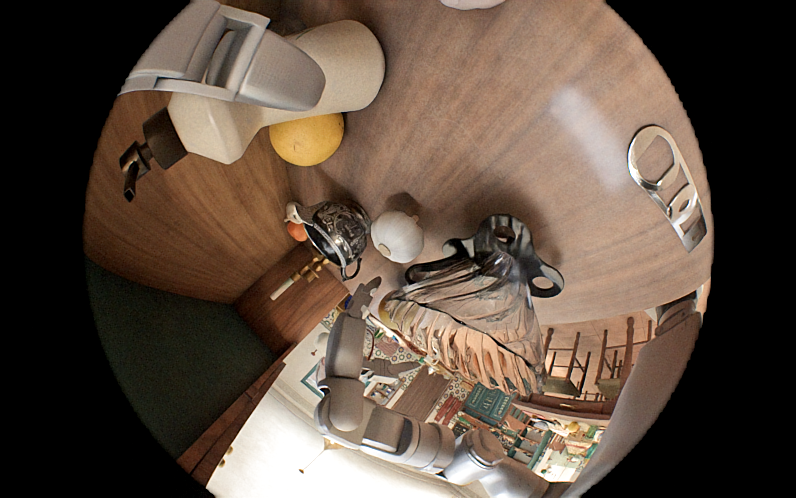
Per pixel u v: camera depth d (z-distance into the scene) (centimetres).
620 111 5.1
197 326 27.7
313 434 246.9
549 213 11.6
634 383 9.9
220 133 6.1
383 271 37.8
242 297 58.8
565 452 234.2
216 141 6.4
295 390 310.1
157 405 6.3
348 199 27.6
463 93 10.2
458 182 15.1
